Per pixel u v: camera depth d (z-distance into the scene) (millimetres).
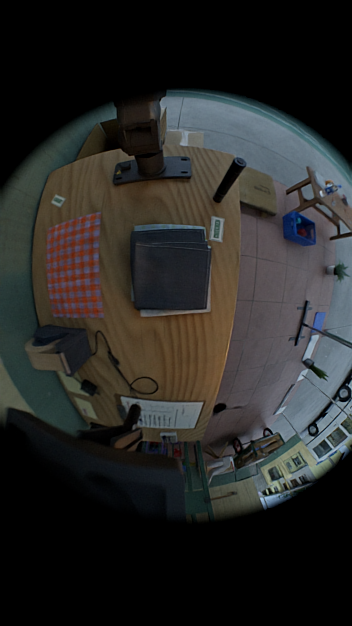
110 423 380
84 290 253
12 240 136
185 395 351
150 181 209
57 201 184
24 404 140
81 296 256
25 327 217
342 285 1183
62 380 311
